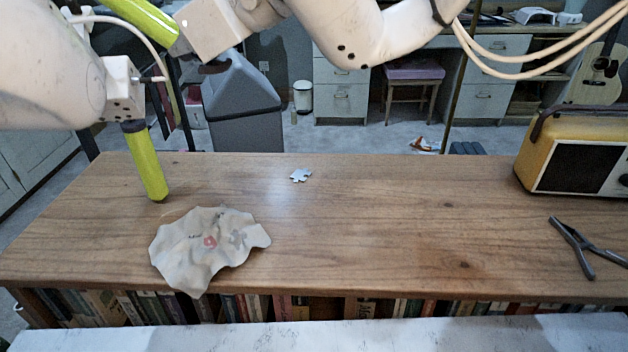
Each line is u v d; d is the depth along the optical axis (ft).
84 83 0.915
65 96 0.850
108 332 1.627
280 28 9.352
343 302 2.037
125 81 1.401
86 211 2.177
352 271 1.765
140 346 1.569
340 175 2.434
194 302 2.051
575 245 1.846
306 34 9.413
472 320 1.640
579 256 1.795
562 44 1.036
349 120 9.292
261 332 1.612
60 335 1.619
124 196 2.291
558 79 8.204
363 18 1.076
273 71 10.080
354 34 1.097
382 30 1.159
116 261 1.847
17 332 4.693
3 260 1.868
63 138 7.730
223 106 5.283
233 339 1.588
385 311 2.257
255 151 5.926
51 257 1.879
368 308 2.046
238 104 5.344
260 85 5.296
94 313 2.181
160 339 1.594
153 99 4.189
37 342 1.594
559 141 1.955
